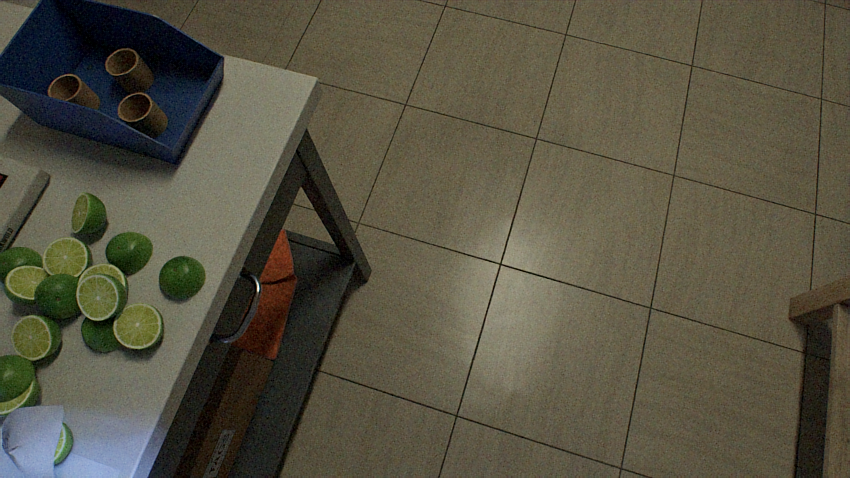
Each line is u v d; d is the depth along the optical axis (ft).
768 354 4.624
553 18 5.970
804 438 4.373
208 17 6.045
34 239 2.083
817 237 5.005
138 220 2.106
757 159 5.308
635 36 5.871
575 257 4.964
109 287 1.811
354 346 4.698
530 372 4.601
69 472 1.776
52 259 1.948
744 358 4.615
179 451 2.296
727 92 5.596
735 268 4.908
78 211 2.020
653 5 6.027
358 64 5.774
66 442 1.732
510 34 5.896
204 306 1.978
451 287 4.877
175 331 1.946
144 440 1.812
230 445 3.616
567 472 4.314
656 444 4.379
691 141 5.388
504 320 4.765
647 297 4.820
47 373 1.896
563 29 5.912
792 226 5.048
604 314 4.772
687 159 5.316
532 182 5.244
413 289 4.875
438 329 4.742
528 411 4.487
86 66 2.366
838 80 5.643
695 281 4.869
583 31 5.902
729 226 5.056
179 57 2.301
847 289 4.030
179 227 2.093
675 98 5.575
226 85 2.330
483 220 5.108
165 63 2.363
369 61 5.786
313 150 2.773
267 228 2.514
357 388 4.571
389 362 4.645
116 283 1.818
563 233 5.050
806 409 4.454
